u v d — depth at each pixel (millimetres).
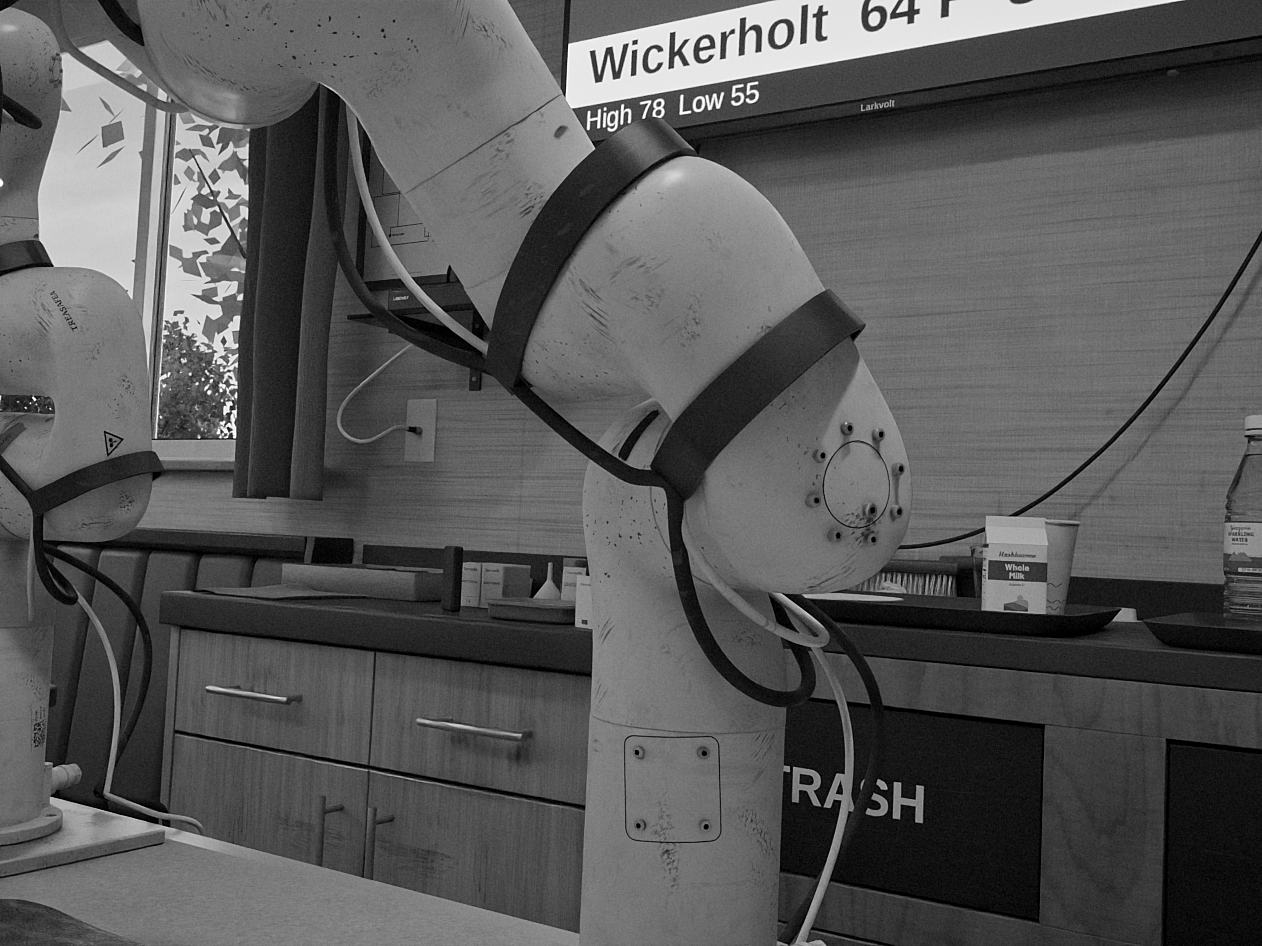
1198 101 1583
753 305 484
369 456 2305
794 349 483
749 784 565
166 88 571
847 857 1192
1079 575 1620
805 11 1796
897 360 1772
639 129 484
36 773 932
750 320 483
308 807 1736
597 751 584
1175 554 1560
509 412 2138
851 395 510
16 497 888
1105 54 1568
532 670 1549
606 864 570
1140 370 1597
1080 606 1378
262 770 1790
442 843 1605
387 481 2277
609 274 471
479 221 527
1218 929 1019
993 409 1695
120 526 914
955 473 1716
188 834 1003
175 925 769
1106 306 1625
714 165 493
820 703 1217
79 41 2838
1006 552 1209
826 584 516
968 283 1725
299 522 2390
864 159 1821
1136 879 1051
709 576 524
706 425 477
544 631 1516
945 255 1746
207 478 2540
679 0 1913
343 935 765
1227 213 1556
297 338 2275
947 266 1743
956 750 1143
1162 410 1580
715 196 481
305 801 1740
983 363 1706
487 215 525
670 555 563
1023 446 1670
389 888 879
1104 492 1610
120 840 926
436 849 1610
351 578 1986
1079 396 1636
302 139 2276
